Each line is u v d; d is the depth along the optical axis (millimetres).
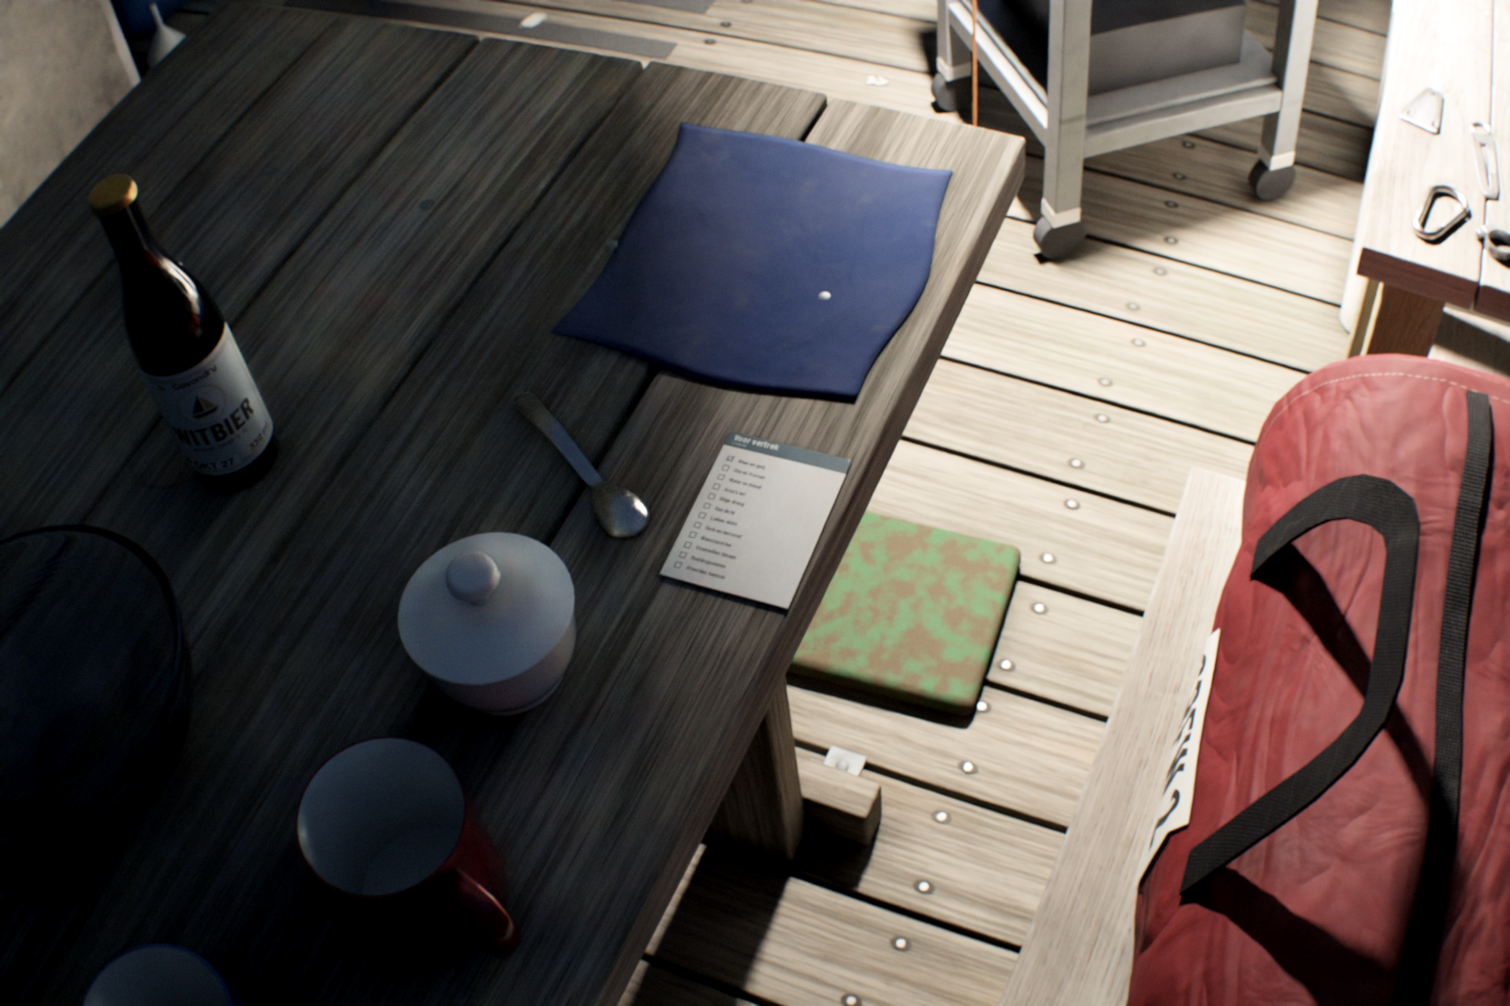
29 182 1684
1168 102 1867
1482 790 740
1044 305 1962
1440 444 867
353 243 1030
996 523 1755
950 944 1445
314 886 731
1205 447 1793
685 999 1436
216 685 812
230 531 881
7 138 1623
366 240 1031
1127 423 1828
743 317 944
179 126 1153
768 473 866
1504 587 817
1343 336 1884
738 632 805
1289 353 1874
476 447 902
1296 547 882
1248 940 715
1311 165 2100
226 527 883
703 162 1041
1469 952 672
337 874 691
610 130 1077
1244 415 1818
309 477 901
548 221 1021
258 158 1108
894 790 1559
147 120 1166
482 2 2548
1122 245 2026
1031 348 1917
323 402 938
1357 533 858
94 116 1793
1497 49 1309
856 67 2317
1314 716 800
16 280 1058
